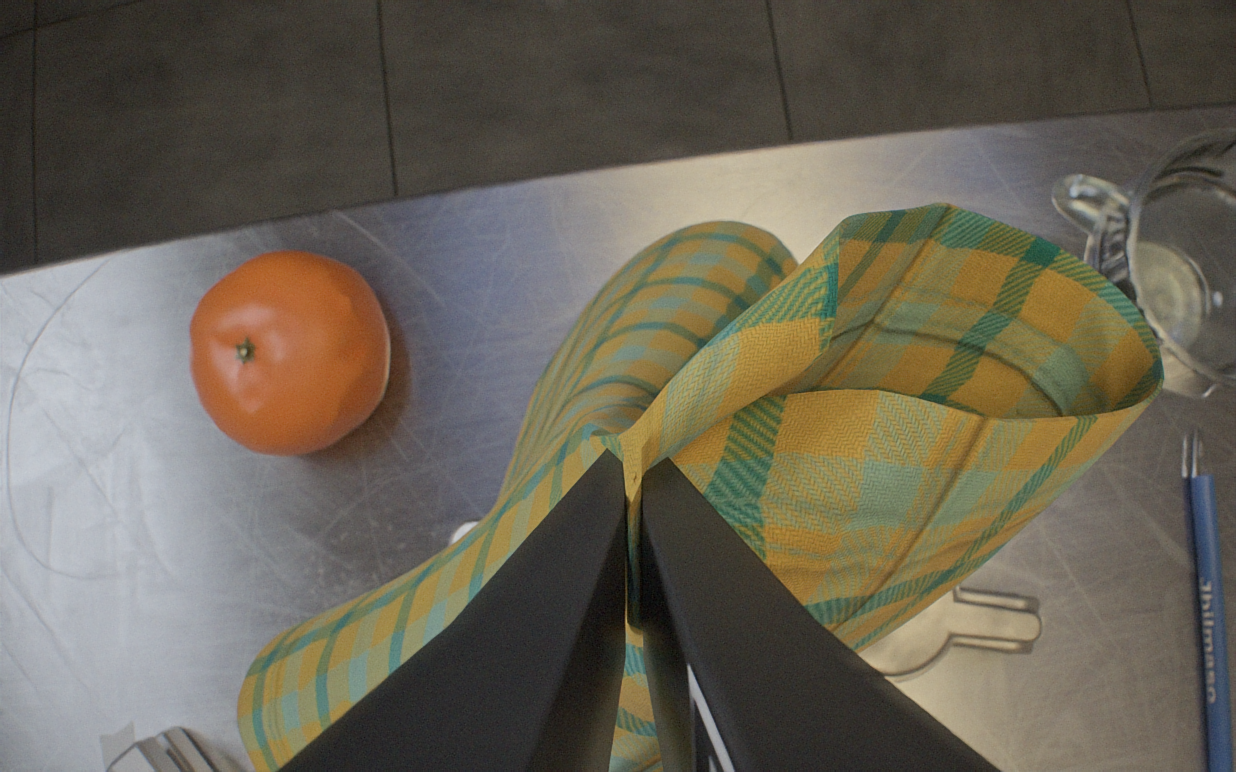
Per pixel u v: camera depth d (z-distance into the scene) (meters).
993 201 0.447
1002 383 0.203
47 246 1.275
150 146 1.294
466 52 1.337
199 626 0.410
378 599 0.240
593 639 0.097
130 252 0.415
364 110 1.321
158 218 1.291
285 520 0.415
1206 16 1.428
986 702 0.435
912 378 0.198
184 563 0.410
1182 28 1.423
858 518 0.134
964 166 0.447
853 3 1.383
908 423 0.133
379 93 1.324
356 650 0.229
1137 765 0.438
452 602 0.196
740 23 1.369
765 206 0.439
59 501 0.407
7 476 0.405
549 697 0.081
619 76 1.351
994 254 0.183
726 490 0.130
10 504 0.405
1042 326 0.196
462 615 0.091
